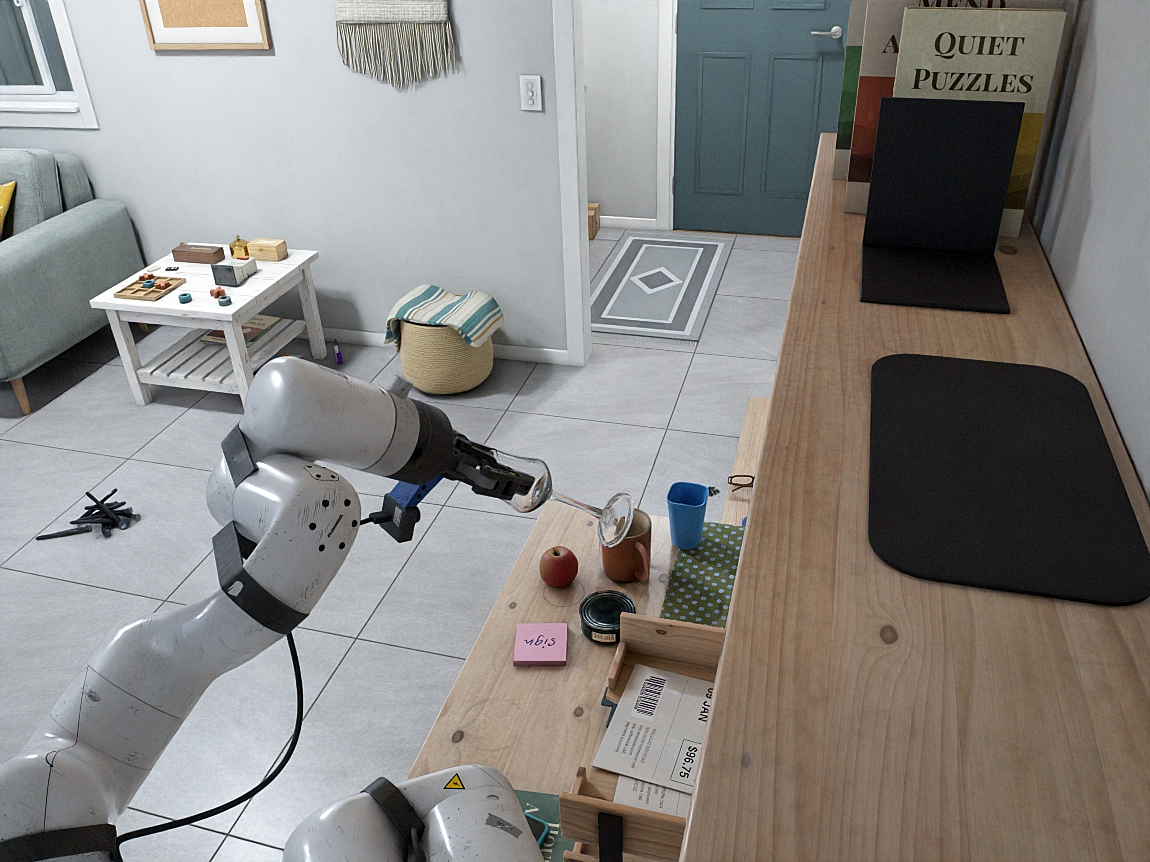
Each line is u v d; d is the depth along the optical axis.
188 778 2.037
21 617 2.503
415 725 2.149
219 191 3.690
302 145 3.481
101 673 0.640
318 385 0.710
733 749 0.357
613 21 4.460
